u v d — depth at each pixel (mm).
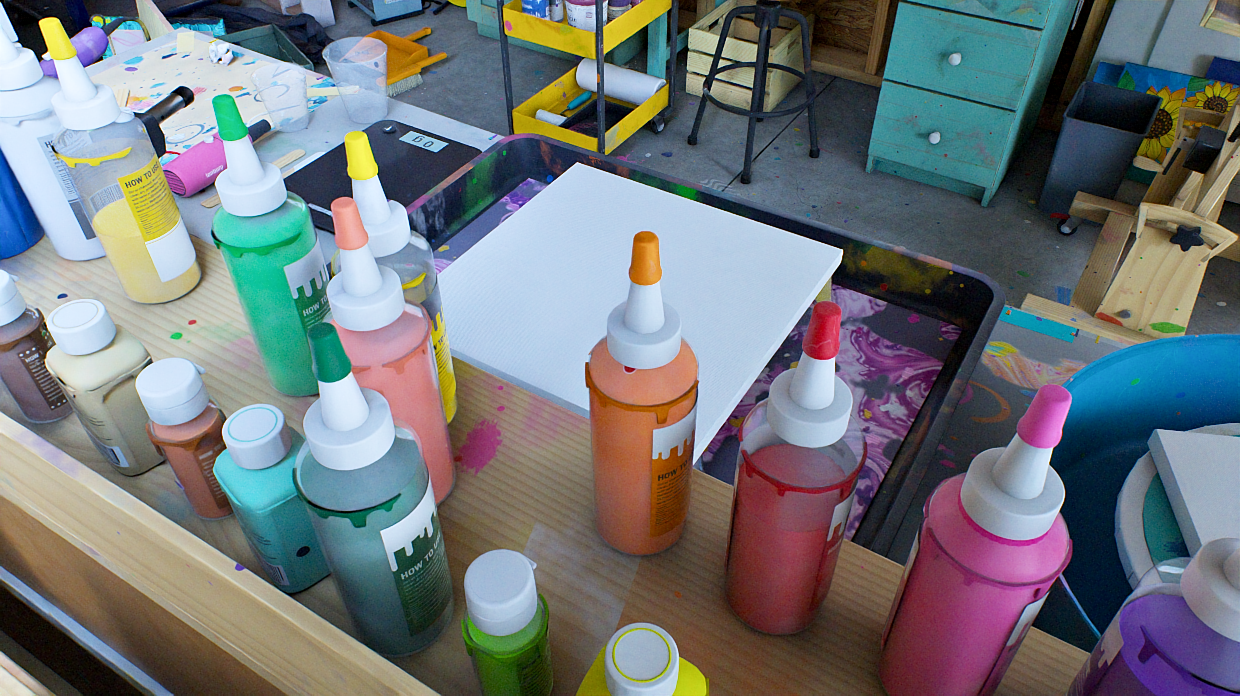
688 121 2971
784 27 3347
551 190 956
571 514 514
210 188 1105
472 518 512
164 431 473
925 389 846
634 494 456
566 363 764
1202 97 2528
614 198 945
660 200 943
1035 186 2682
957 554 352
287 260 514
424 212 996
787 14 2538
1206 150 1936
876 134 2632
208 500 500
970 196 2642
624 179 972
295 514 443
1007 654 383
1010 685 440
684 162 2786
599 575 484
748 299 825
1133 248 1929
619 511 469
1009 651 382
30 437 450
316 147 1176
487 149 1072
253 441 419
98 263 683
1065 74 2933
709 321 803
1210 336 753
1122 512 659
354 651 366
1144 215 1879
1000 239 2491
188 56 1364
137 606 527
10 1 3374
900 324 913
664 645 344
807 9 3261
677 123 2961
